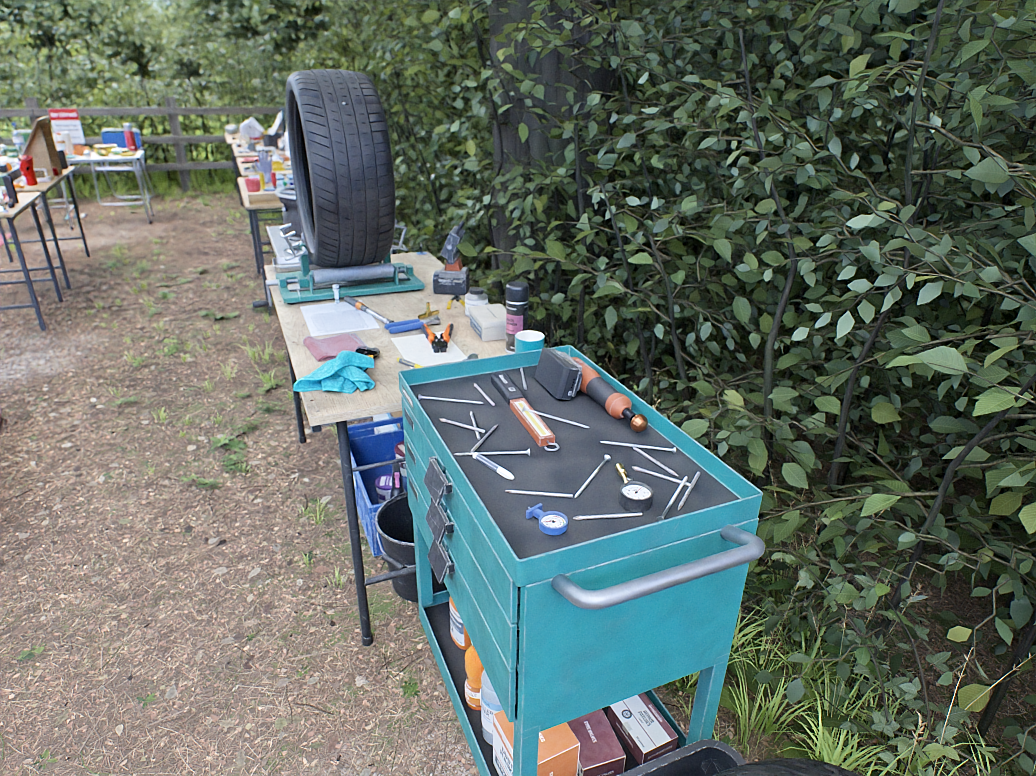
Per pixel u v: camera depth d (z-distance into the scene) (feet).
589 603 3.016
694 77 4.980
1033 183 3.502
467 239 14.665
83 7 62.975
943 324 8.041
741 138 5.966
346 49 21.760
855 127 9.392
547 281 11.299
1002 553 5.075
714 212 7.293
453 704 5.331
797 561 5.694
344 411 5.160
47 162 16.203
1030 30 5.102
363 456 9.201
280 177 16.926
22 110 25.946
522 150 10.846
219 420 10.464
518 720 3.690
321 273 7.441
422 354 6.212
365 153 6.603
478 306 6.870
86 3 62.028
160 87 28.578
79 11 62.071
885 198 4.689
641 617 3.682
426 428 4.467
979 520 5.526
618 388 4.965
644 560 3.492
